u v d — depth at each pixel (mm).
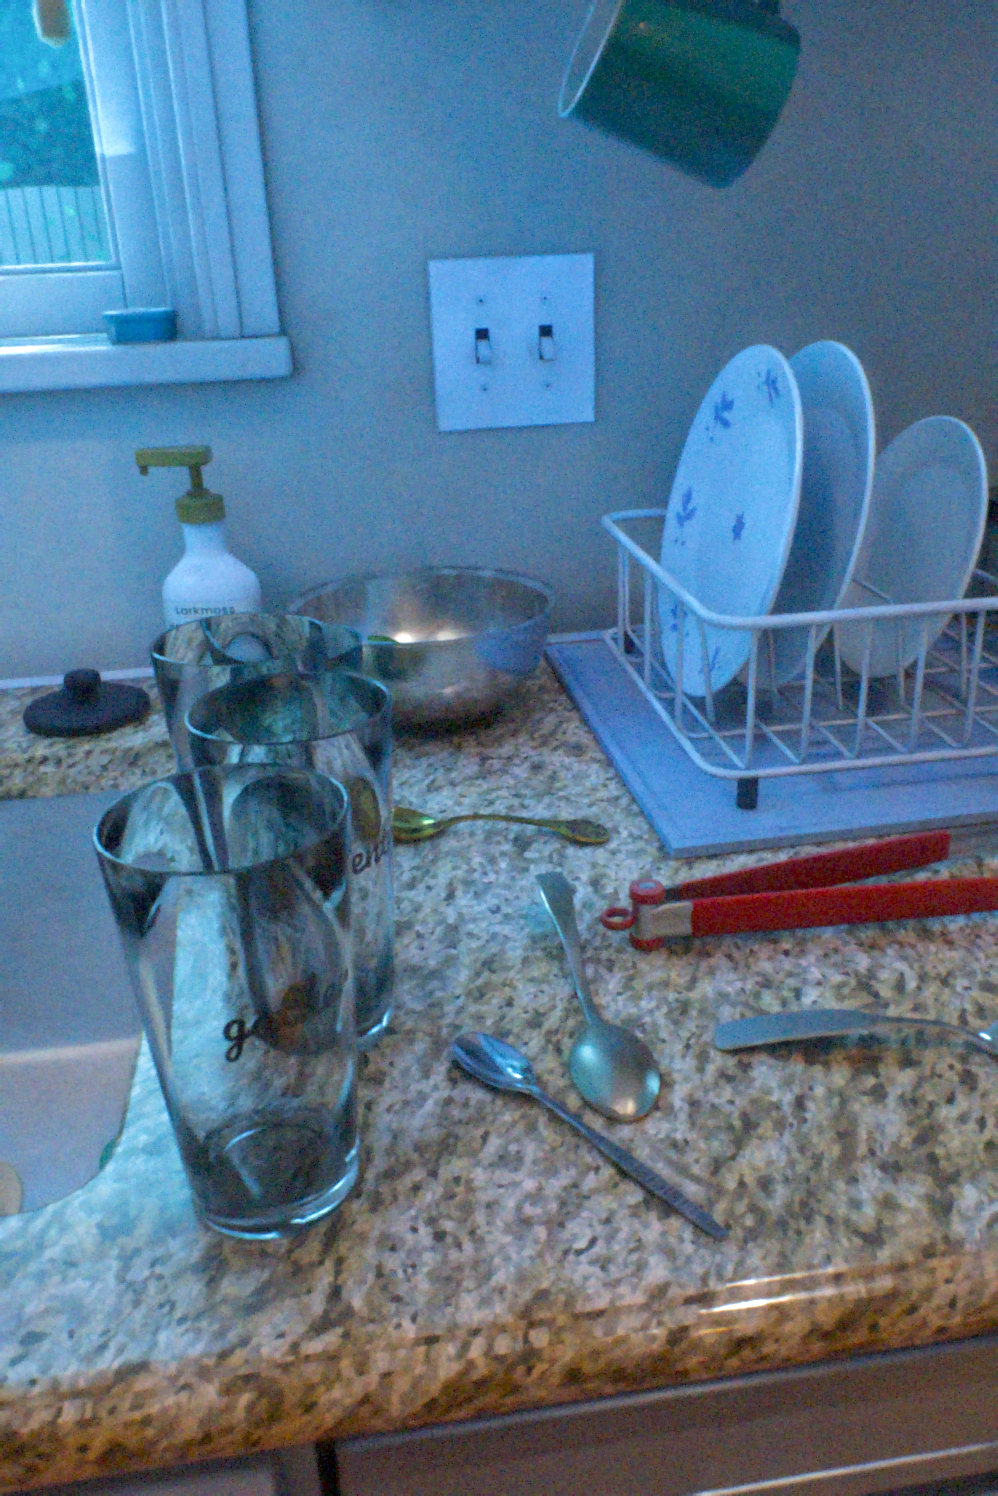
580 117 588
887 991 501
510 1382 353
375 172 808
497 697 762
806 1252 376
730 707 787
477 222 829
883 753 710
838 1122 429
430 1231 390
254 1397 344
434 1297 365
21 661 899
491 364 863
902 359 910
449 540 912
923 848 579
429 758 746
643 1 548
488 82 797
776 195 851
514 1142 427
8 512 857
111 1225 398
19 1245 391
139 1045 488
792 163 845
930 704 778
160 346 802
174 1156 427
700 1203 396
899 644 715
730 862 609
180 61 755
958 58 835
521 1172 413
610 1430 390
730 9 563
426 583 873
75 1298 370
